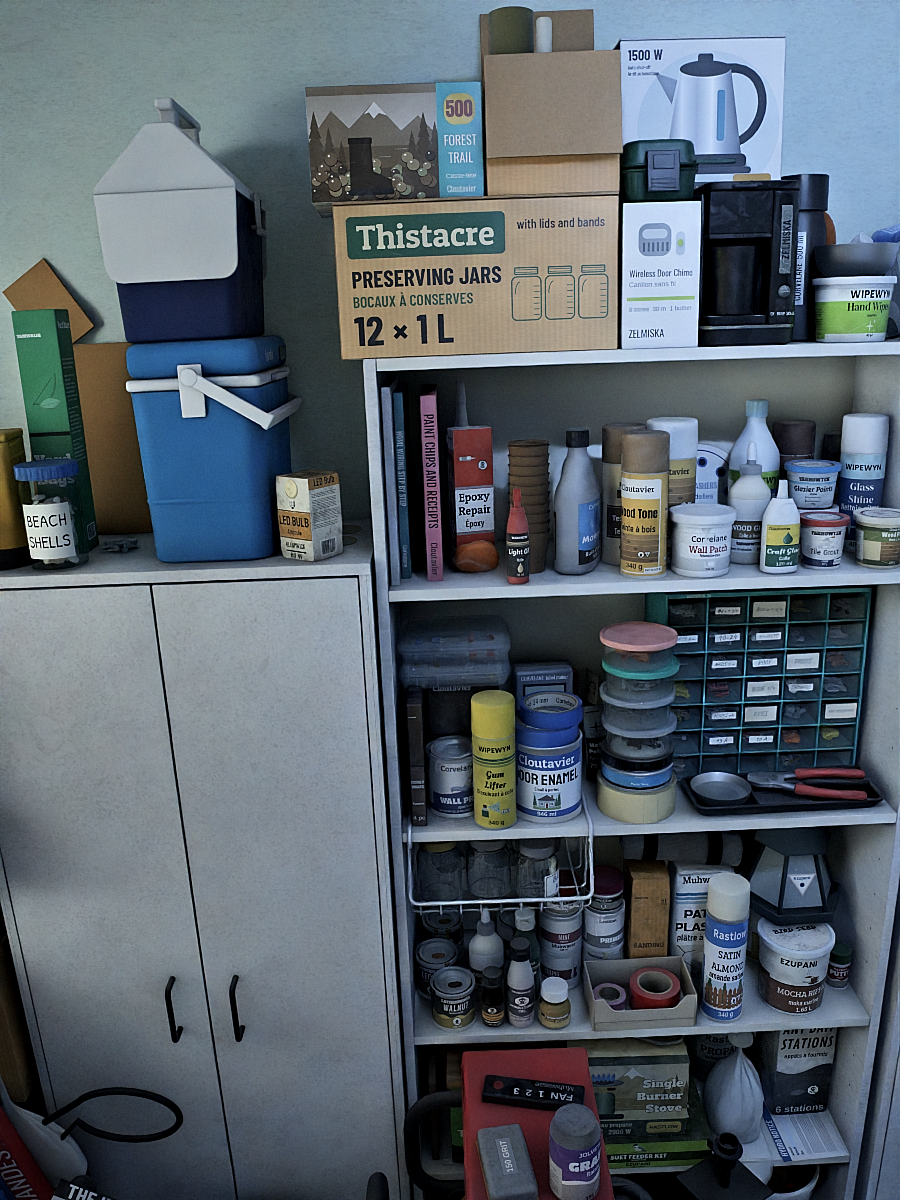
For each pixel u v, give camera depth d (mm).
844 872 1604
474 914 1780
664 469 1274
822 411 1512
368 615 1297
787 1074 1656
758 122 1232
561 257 1186
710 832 1585
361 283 1195
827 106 1391
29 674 1323
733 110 1228
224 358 1228
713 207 1162
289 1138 1560
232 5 1355
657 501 1281
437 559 1334
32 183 1425
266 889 1421
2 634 1306
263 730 1346
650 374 1497
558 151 1136
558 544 1340
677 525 1307
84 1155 1574
